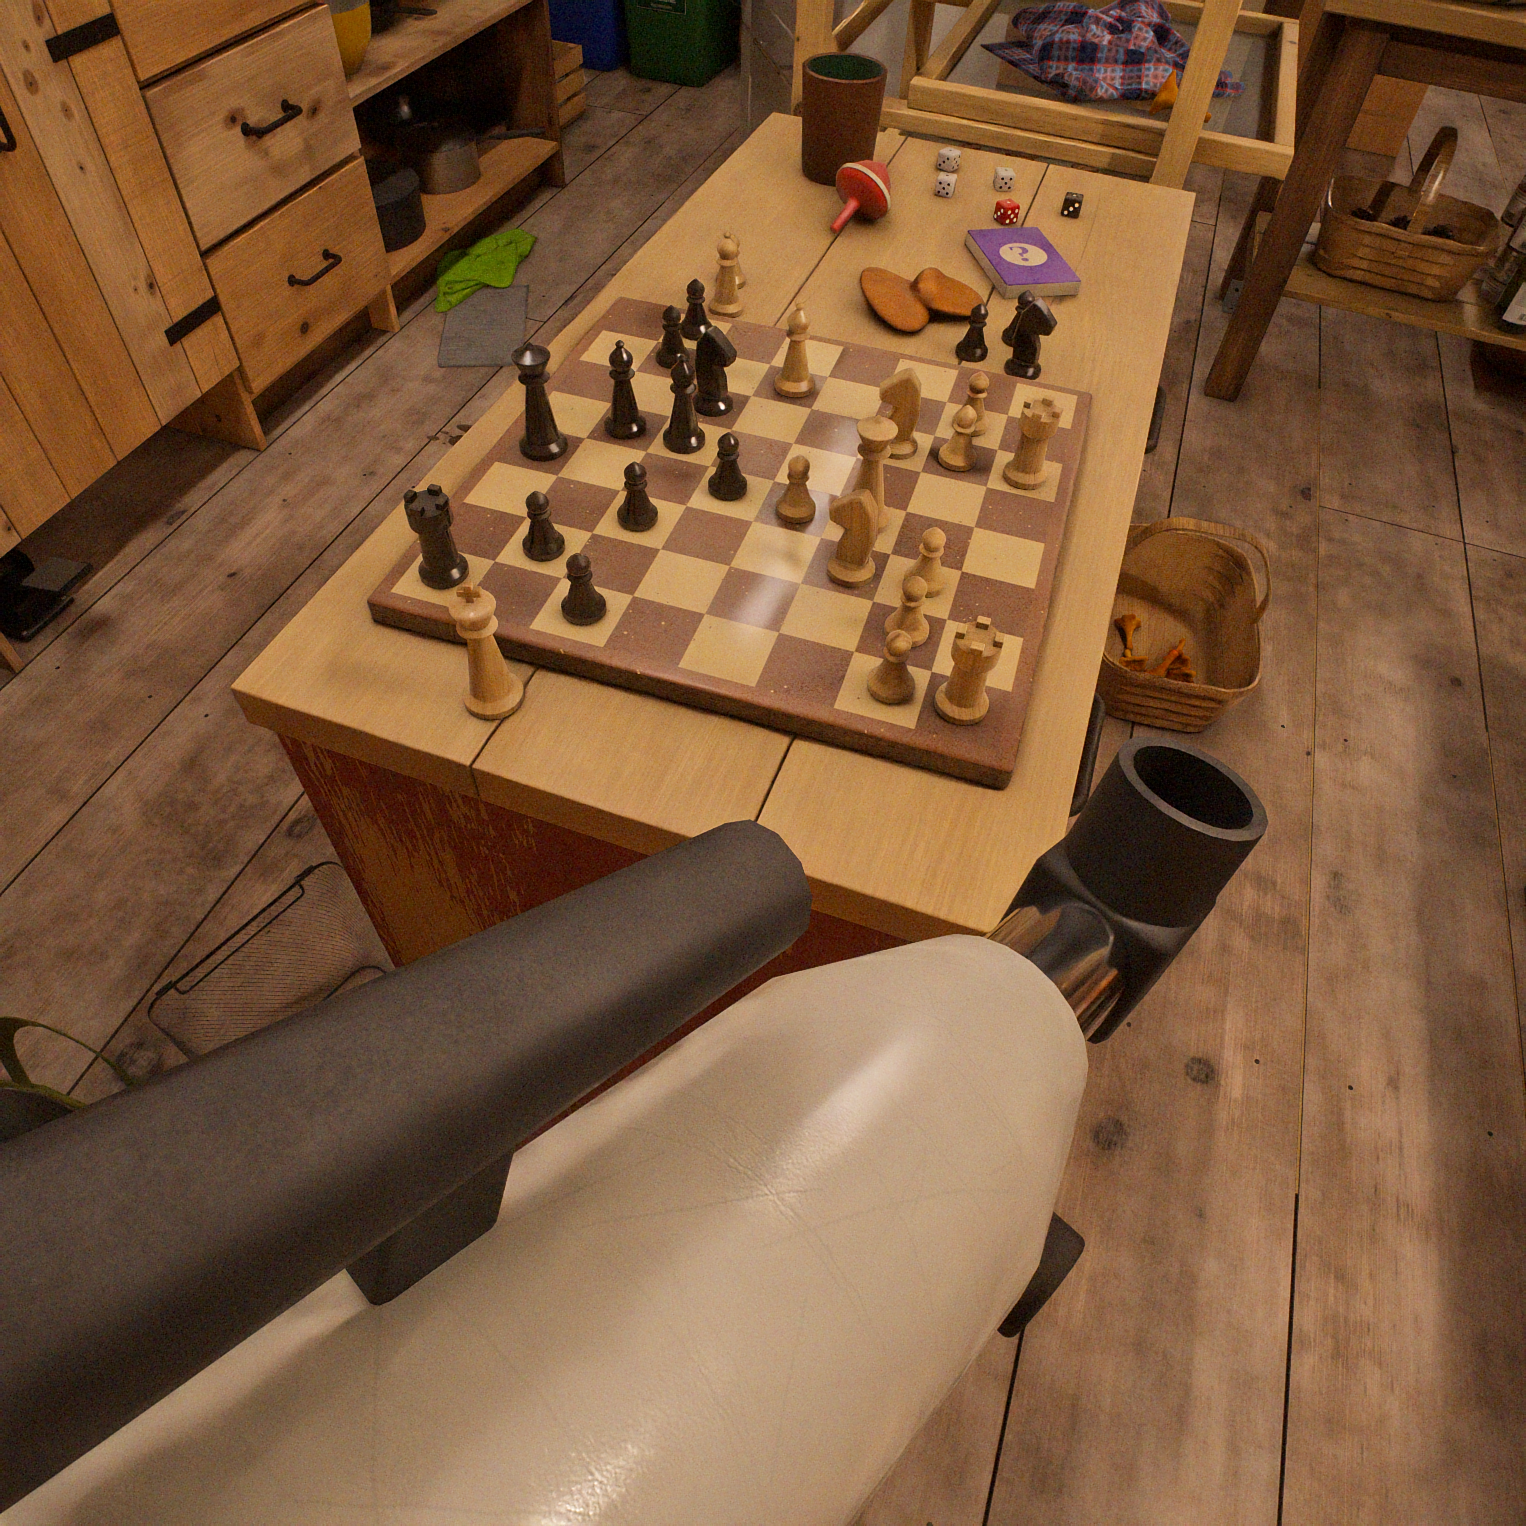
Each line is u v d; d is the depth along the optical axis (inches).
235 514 74.69
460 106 105.83
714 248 32.39
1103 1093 50.63
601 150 116.31
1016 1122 7.35
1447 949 56.38
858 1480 5.85
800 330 25.05
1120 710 64.92
